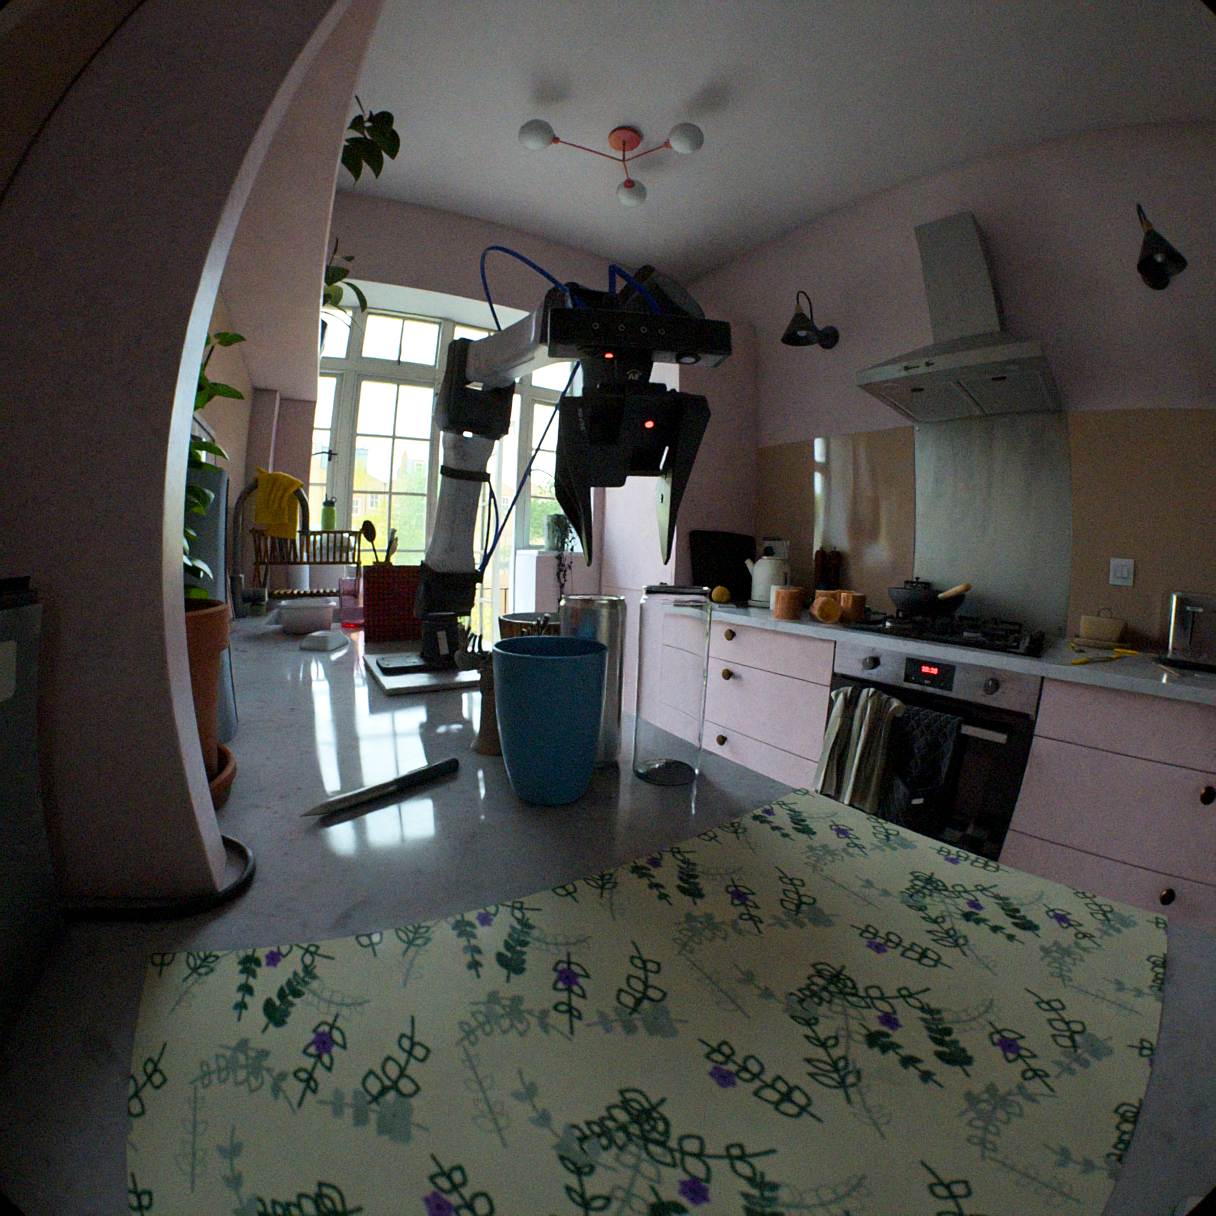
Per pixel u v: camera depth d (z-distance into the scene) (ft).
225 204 0.470
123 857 0.475
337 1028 0.400
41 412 0.365
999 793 2.887
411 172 5.053
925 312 4.812
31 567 0.388
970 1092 0.264
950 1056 0.330
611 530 8.081
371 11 0.751
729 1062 0.403
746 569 7.429
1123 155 1.756
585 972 0.571
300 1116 0.255
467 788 1.142
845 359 5.971
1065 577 3.754
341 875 0.726
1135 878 1.760
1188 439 2.331
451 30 2.629
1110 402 3.064
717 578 7.053
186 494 0.798
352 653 2.599
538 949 0.614
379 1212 0.170
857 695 3.901
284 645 2.670
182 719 0.578
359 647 2.780
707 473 6.934
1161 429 2.592
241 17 0.305
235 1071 0.277
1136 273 2.339
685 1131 0.309
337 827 0.882
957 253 3.845
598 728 1.112
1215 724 1.440
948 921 0.588
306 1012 0.409
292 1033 0.368
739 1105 0.338
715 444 6.979
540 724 1.021
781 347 6.912
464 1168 0.248
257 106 0.430
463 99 3.768
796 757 4.702
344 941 0.562
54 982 0.232
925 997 0.443
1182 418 2.347
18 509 0.363
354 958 0.533
